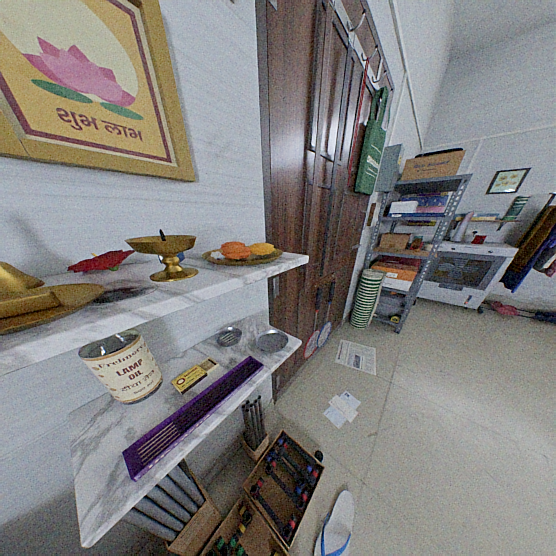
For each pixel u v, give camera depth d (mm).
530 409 977
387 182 1104
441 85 1740
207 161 332
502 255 1641
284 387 1037
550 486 700
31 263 216
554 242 1455
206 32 273
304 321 953
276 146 444
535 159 1608
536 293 1912
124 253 243
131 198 267
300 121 479
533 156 1609
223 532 599
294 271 706
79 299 158
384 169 1089
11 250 203
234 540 573
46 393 263
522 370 1223
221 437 678
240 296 514
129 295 169
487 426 900
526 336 1565
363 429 889
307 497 648
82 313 139
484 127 1708
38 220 210
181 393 315
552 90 1442
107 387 272
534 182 1657
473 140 1769
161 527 386
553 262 1559
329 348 1433
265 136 410
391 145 1138
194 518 464
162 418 282
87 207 237
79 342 123
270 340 454
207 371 355
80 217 235
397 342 1498
